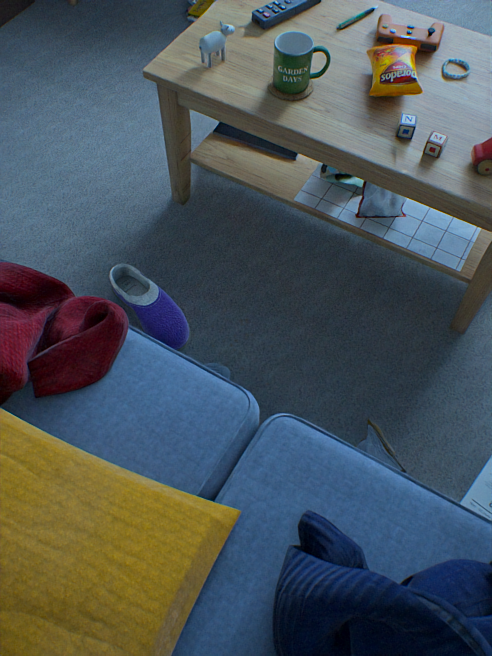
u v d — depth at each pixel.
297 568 0.702
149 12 2.141
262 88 1.279
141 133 1.815
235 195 1.685
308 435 0.859
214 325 1.463
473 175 1.149
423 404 1.357
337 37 1.374
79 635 0.612
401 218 1.446
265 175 1.519
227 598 0.742
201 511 0.748
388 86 1.218
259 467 0.832
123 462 0.829
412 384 1.383
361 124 1.222
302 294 1.512
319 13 1.423
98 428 0.854
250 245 1.593
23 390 0.885
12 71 1.964
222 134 1.585
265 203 1.670
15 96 1.900
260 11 1.380
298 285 1.526
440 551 0.773
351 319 1.474
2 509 0.664
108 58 2.003
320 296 1.509
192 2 2.126
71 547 0.656
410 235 1.419
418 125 1.221
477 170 1.156
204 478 0.834
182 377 0.904
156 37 2.064
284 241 1.600
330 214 1.451
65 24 2.100
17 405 0.874
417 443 1.309
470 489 1.249
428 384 1.383
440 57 1.338
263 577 0.754
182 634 0.723
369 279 1.537
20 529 0.654
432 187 1.137
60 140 1.797
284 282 1.531
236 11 1.425
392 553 0.769
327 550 0.731
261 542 0.776
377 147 1.187
